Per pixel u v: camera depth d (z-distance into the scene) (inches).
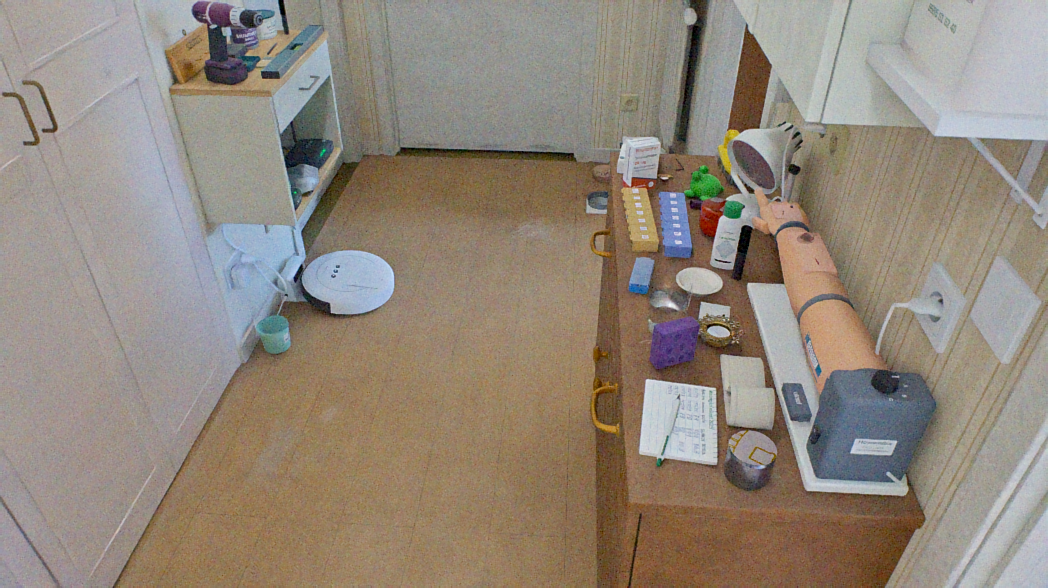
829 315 40.04
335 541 71.42
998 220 31.21
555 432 83.04
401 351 94.31
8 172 52.10
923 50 26.60
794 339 45.88
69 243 59.03
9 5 51.32
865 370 35.80
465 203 125.49
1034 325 28.46
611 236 62.80
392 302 102.76
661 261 54.45
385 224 119.87
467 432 83.03
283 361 92.72
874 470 36.10
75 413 60.67
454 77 133.30
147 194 69.82
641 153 60.91
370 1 123.51
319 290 99.05
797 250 45.32
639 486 37.66
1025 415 28.03
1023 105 23.42
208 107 73.32
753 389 40.72
